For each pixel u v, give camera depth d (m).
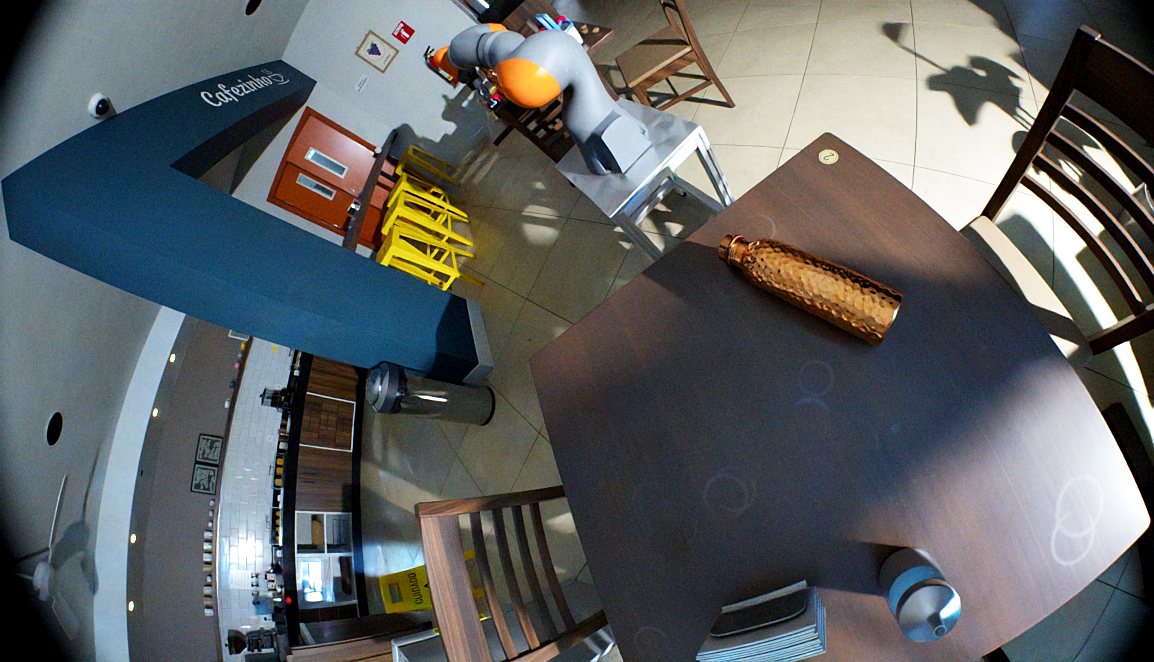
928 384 0.272
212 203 0.908
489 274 2.412
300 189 3.207
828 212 0.414
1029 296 0.322
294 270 1.192
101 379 0.790
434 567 0.502
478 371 1.957
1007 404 0.197
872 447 0.294
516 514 0.702
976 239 0.421
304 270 1.246
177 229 0.705
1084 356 0.214
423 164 3.291
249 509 2.085
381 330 1.459
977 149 0.689
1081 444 0.114
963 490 0.205
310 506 2.370
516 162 2.847
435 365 1.767
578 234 1.918
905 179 0.883
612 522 0.466
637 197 0.878
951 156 0.764
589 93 0.755
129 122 0.520
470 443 1.917
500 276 2.301
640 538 0.430
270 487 2.412
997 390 0.210
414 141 3.560
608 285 1.641
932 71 0.833
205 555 1.388
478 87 1.241
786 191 0.467
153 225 0.603
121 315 0.998
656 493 0.444
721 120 1.535
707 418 0.440
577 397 0.594
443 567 0.513
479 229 2.810
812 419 0.352
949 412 0.245
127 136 0.511
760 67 1.476
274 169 2.816
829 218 0.411
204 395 2.158
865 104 1.042
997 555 0.146
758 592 0.305
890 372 0.307
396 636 1.356
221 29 0.898
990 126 0.648
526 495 0.745
